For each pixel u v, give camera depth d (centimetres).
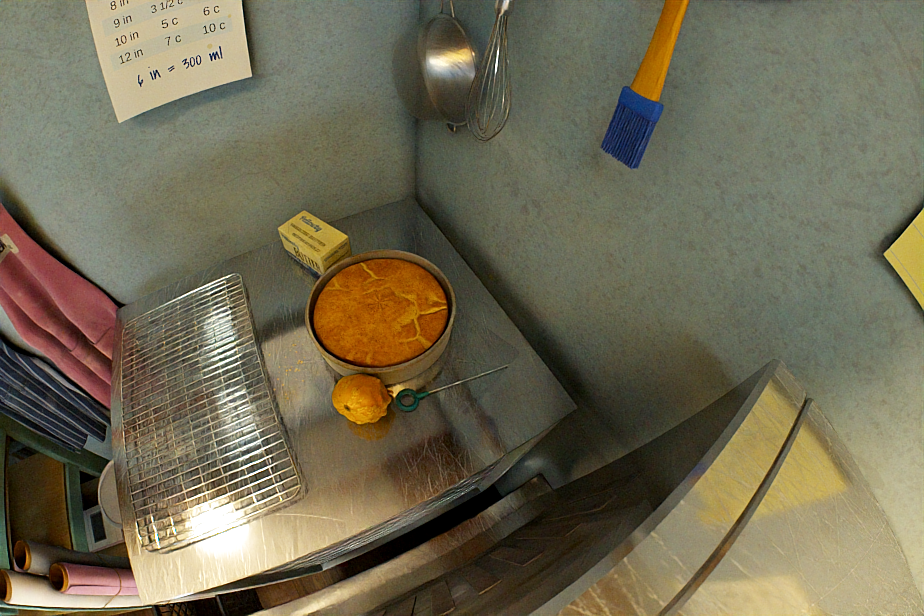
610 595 8.5
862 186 12.2
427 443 41.4
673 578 8.7
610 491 20.0
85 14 17.7
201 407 39.7
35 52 15.2
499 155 46.6
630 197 30.9
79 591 26.5
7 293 28.7
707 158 22.3
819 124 13.3
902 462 11.3
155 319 46.9
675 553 9.3
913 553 8.2
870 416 14.3
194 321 45.9
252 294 52.4
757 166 18.9
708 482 11.0
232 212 56.9
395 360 43.2
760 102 16.5
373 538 84.9
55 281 35.3
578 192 36.8
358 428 41.6
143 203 43.8
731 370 26.7
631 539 9.9
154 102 31.9
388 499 36.6
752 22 13.7
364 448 40.1
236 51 34.5
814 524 9.2
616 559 9.4
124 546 71.6
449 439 42.0
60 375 48.0
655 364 35.5
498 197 51.0
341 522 34.2
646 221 30.4
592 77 28.3
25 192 25.7
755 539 9.3
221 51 33.2
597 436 50.4
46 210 30.5
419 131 65.3
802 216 17.0
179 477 33.2
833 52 10.1
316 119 53.7
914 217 9.3
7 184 22.2
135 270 50.4
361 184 69.7
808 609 6.7
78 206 35.0
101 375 52.6
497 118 43.5
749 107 17.4
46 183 28.2
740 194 21.0
